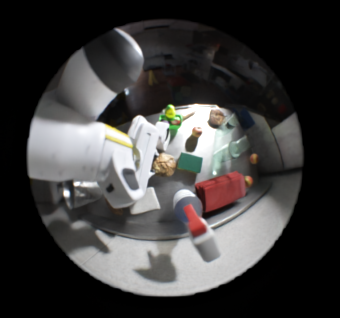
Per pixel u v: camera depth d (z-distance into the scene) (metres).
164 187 0.307
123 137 0.098
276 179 0.136
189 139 0.351
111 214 0.286
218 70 1.141
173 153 0.341
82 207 0.374
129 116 1.608
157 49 1.465
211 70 1.218
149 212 0.282
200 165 0.283
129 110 1.680
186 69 2.483
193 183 0.299
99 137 0.059
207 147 0.332
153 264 0.069
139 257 0.089
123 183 0.070
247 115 0.339
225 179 0.226
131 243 0.145
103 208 0.296
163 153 0.331
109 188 0.074
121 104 1.839
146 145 0.173
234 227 0.118
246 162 0.286
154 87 1.918
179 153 0.338
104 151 0.064
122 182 0.070
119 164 0.076
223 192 0.211
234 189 0.206
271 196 0.098
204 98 1.580
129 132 0.133
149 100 1.703
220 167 0.302
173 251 0.113
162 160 0.297
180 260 0.077
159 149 0.352
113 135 0.079
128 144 0.100
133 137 0.144
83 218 0.192
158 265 0.066
